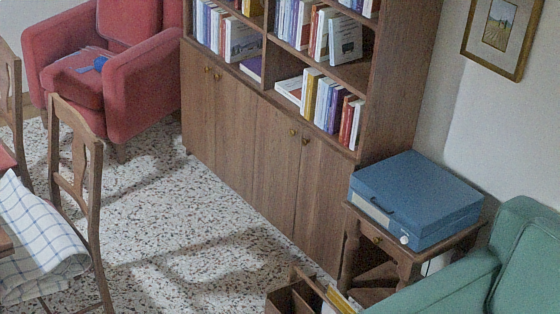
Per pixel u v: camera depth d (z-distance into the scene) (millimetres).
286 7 2999
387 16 2564
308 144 3137
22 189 2873
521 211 2575
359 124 2919
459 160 2930
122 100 3764
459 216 2721
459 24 2689
